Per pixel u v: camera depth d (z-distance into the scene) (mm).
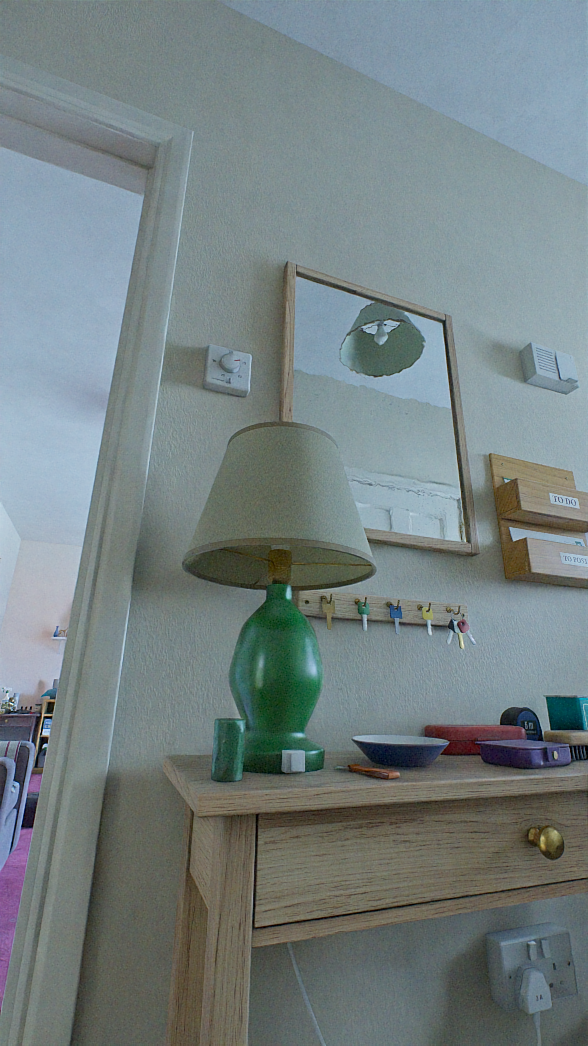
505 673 942
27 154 1071
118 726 677
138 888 627
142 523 779
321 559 788
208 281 984
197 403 885
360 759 660
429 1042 692
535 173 1637
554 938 772
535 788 550
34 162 1706
